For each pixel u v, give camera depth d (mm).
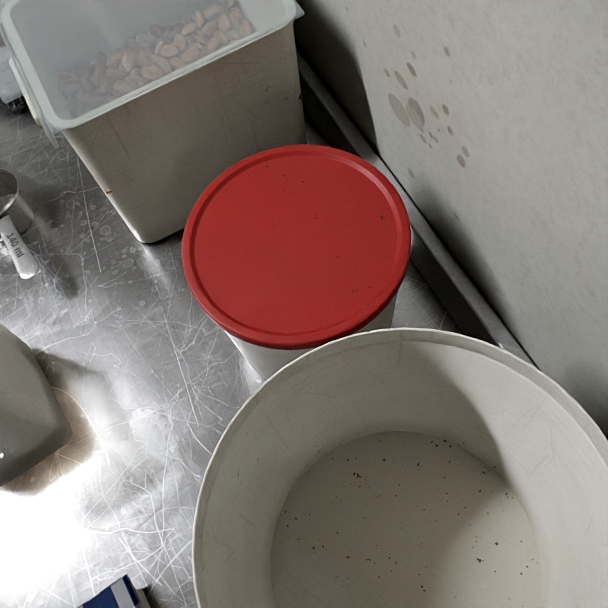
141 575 573
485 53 397
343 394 505
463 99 449
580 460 422
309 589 550
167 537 584
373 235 510
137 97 535
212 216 535
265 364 559
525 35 353
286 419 483
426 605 535
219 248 521
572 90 340
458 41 418
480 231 526
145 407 637
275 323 489
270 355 523
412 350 451
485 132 443
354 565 554
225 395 632
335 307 489
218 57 542
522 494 545
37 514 606
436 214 595
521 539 547
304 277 502
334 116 680
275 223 525
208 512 413
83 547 589
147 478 608
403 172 621
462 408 515
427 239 608
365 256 503
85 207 744
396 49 507
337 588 548
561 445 438
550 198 408
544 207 420
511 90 391
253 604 483
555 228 420
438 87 473
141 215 662
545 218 425
